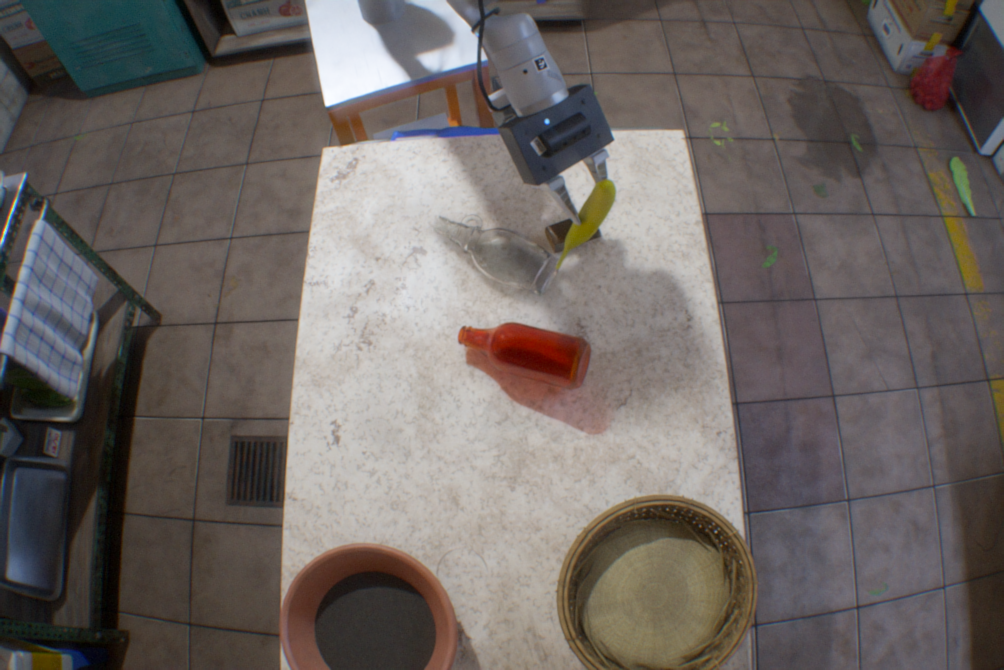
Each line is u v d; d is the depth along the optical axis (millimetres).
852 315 1839
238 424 1813
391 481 907
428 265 1042
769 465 1680
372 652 791
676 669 753
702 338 966
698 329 973
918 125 2130
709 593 788
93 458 1579
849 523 1594
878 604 1491
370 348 991
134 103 2397
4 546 1462
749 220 1989
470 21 771
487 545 865
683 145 1112
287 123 2260
